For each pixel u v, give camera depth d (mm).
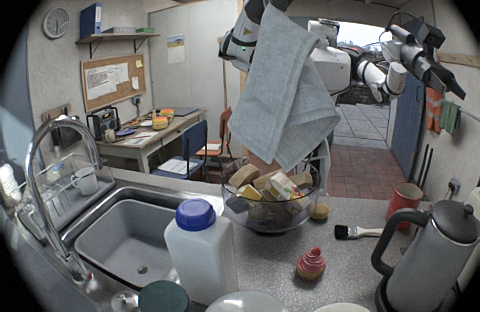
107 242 667
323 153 1103
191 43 2437
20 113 718
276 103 254
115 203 756
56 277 228
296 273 451
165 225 747
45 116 1336
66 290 213
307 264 415
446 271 211
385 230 334
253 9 306
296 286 417
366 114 5581
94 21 1423
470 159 1196
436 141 1868
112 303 339
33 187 281
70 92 1588
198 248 302
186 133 1652
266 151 282
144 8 2296
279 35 232
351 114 5527
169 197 753
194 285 351
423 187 2113
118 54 2105
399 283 294
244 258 502
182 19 2340
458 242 199
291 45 227
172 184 820
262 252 518
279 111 255
